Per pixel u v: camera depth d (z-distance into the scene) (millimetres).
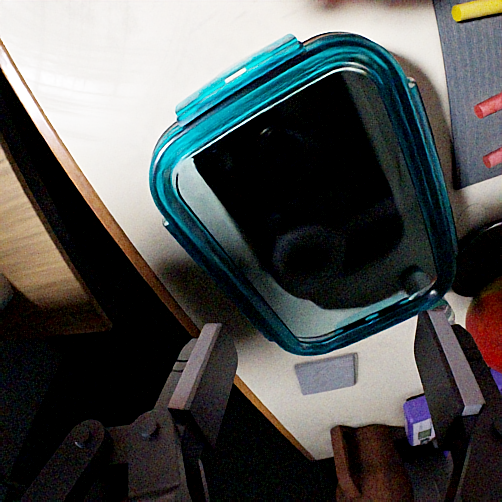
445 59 172
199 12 160
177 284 280
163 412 70
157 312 1528
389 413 457
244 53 176
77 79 178
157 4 156
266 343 331
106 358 1762
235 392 1812
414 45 171
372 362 363
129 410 1938
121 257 706
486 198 236
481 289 270
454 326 80
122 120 196
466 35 161
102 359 1769
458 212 244
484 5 140
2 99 354
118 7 155
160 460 57
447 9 153
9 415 1135
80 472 55
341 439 440
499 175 220
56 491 51
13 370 1259
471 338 74
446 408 62
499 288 242
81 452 60
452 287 283
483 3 139
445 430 61
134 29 163
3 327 558
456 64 173
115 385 1945
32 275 477
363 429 470
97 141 204
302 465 1307
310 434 484
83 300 510
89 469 58
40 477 54
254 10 161
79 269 500
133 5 155
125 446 66
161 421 67
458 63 173
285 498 1202
